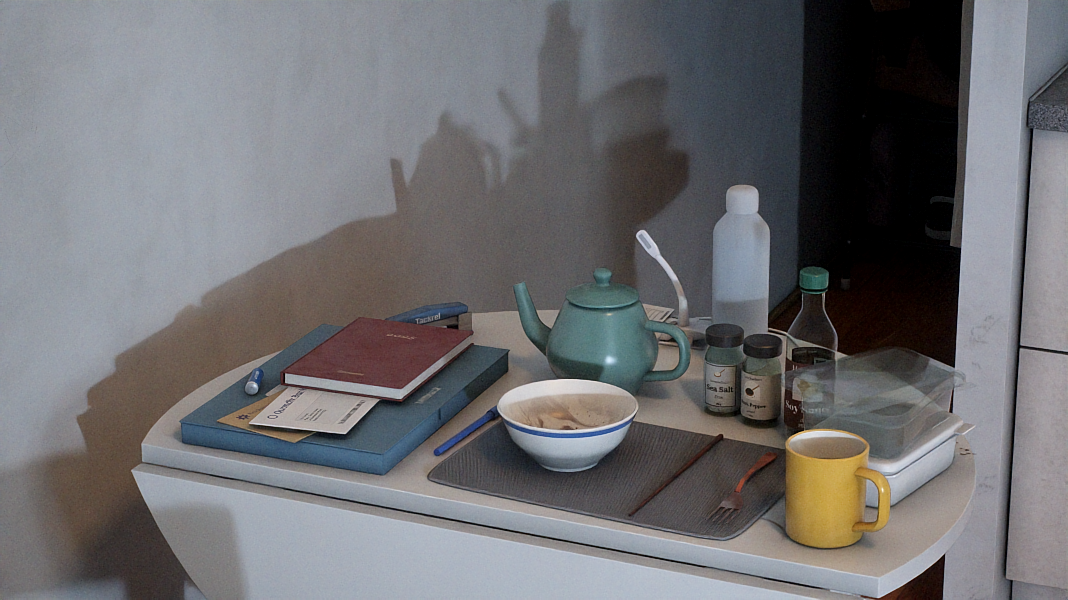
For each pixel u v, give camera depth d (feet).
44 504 9.234
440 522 8.131
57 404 9.226
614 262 14.288
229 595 8.560
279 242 10.619
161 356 9.858
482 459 8.437
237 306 10.360
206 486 8.455
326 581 8.359
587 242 13.865
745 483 8.222
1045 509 11.798
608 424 8.498
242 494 8.399
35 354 9.052
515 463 8.401
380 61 11.263
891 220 17.799
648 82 14.411
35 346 9.046
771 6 16.296
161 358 9.860
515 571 8.014
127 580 9.844
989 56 11.061
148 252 9.668
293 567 8.402
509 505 8.083
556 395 8.578
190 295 10.001
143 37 9.436
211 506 8.473
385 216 11.514
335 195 11.032
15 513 9.069
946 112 17.141
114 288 9.479
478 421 8.715
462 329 9.633
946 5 17.422
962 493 8.151
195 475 8.526
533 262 13.195
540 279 13.314
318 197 10.889
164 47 9.581
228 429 8.516
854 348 16.571
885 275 18.053
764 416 8.687
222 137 10.069
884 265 18.278
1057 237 11.356
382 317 11.623
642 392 9.057
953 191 17.366
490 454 8.479
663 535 7.848
